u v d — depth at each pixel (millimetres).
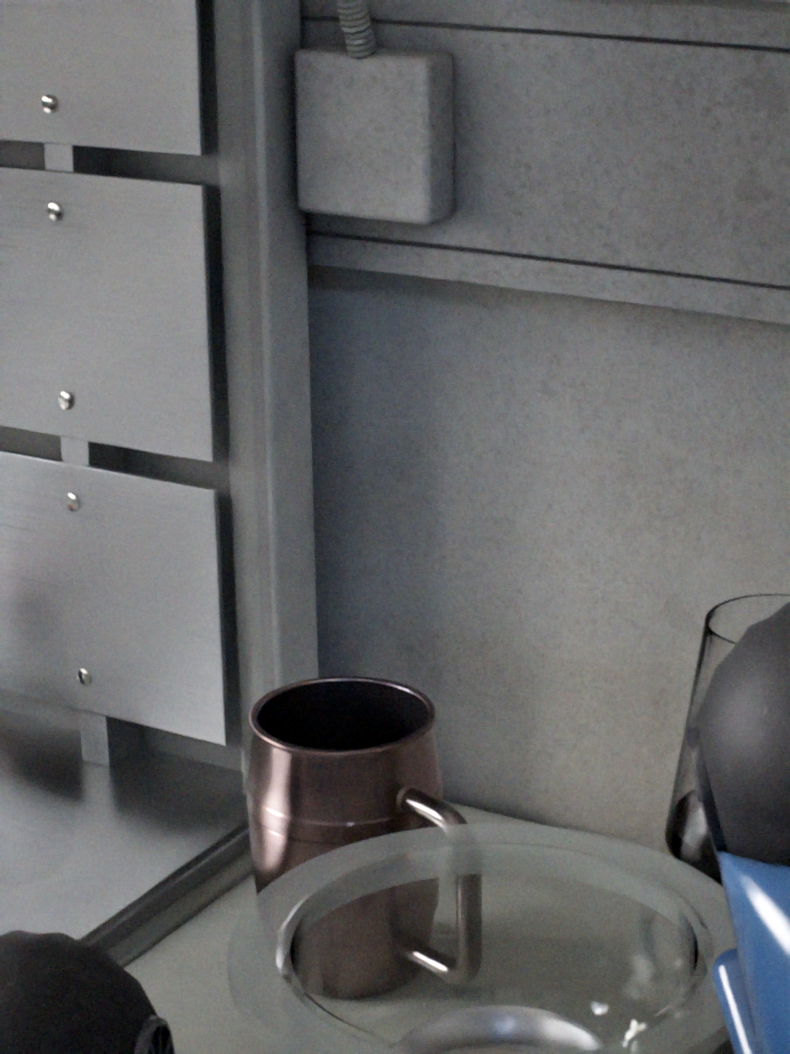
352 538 1337
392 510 1316
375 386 1297
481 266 1186
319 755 1073
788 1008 478
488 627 1306
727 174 1100
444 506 1297
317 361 1313
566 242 1156
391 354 1285
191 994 1133
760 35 1069
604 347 1214
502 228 1173
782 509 1188
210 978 1147
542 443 1252
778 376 1167
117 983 620
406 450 1299
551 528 1265
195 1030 1101
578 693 1288
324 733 1160
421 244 1206
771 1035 484
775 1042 482
